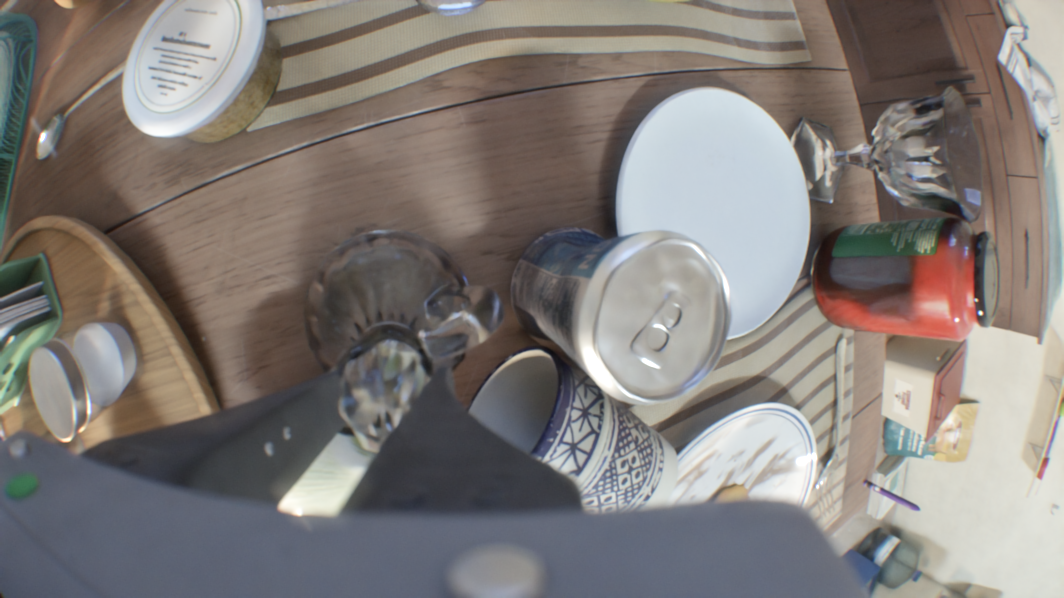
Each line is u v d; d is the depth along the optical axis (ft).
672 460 0.851
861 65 3.716
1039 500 2.218
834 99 1.130
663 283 0.594
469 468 0.184
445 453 0.202
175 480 0.166
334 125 0.776
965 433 4.216
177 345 0.627
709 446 1.058
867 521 5.763
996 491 3.383
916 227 0.810
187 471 0.178
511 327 0.920
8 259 0.429
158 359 0.627
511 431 0.902
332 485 0.609
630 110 0.940
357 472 0.609
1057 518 1.600
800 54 1.058
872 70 3.613
